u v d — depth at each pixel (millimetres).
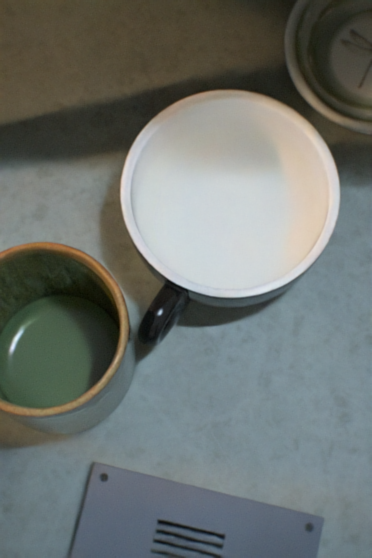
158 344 460
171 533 474
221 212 506
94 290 455
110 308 462
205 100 465
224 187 509
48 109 527
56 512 475
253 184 509
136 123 525
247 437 485
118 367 401
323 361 495
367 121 510
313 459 483
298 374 493
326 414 488
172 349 496
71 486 478
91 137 523
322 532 474
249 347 496
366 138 525
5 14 540
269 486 480
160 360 494
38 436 484
